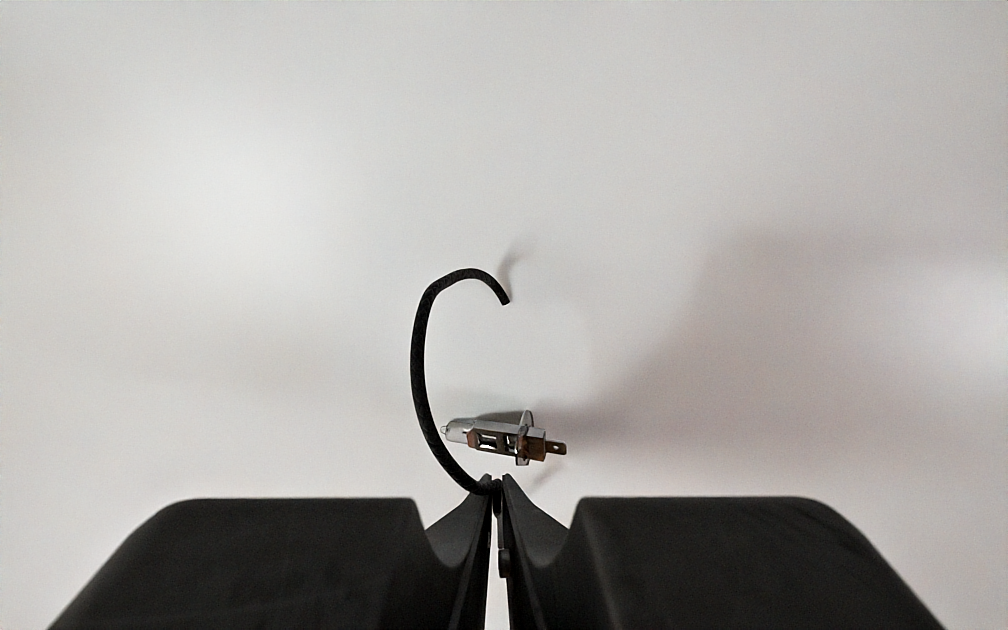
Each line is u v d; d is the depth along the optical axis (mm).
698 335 132
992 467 144
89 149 123
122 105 117
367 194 122
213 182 124
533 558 56
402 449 164
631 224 119
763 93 103
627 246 122
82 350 157
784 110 104
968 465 145
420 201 121
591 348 138
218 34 107
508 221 122
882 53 97
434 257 129
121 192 128
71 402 169
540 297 131
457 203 121
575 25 100
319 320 142
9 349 159
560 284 129
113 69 113
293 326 144
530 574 57
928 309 122
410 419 157
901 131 104
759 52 99
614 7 98
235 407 162
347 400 156
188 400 163
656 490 162
